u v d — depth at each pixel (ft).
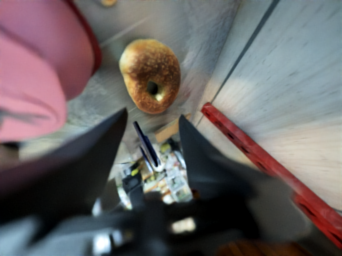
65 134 0.375
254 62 0.398
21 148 0.323
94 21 0.190
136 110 0.499
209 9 0.291
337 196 0.411
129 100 0.415
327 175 0.400
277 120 0.447
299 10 0.252
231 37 0.419
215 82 0.644
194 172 0.217
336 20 0.221
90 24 0.191
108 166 0.200
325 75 0.273
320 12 0.231
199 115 1.161
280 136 0.476
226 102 0.661
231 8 0.327
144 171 9.086
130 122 0.560
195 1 0.255
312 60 0.277
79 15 0.169
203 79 0.619
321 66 0.270
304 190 0.495
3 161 0.258
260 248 0.877
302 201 0.501
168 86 0.375
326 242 0.596
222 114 0.757
